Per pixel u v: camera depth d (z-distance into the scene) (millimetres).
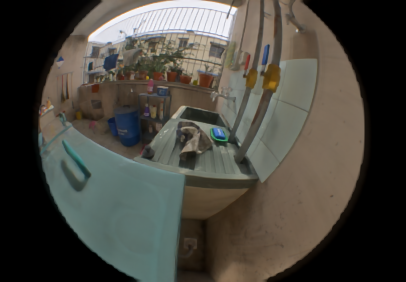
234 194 289
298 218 56
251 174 259
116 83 1063
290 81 163
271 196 169
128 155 1035
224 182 240
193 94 1236
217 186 250
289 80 167
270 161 221
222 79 1117
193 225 541
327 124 63
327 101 58
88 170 60
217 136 429
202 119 941
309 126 113
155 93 1152
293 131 159
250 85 327
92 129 1077
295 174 126
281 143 195
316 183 61
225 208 379
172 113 1364
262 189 215
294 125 158
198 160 302
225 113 769
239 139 454
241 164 327
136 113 1110
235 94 604
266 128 271
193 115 921
